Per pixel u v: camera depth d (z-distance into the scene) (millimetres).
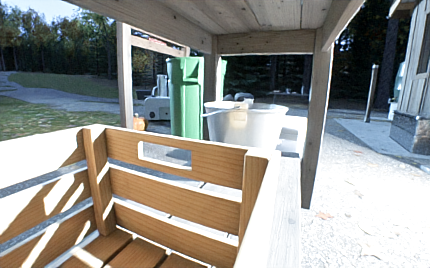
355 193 892
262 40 745
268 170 147
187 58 1556
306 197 766
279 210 408
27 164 206
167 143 239
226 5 514
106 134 282
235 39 789
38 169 217
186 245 260
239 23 661
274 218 381
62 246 250
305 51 688
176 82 1653
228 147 208
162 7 504
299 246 307
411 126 1611
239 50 791
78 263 244
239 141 494
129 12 407
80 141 268
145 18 454
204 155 221
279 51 726
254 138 488
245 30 740
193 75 1597
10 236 193
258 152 184
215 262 245
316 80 679
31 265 214
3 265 188
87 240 286
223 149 210
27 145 205
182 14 587
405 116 1740
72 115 3039
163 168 249
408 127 1672
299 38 688
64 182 249
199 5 518
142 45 1813
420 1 2943
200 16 604
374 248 557
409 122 1661
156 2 480
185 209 247
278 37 718
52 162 233
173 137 236
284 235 333
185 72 1596
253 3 494
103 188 287
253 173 176
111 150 284
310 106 703
